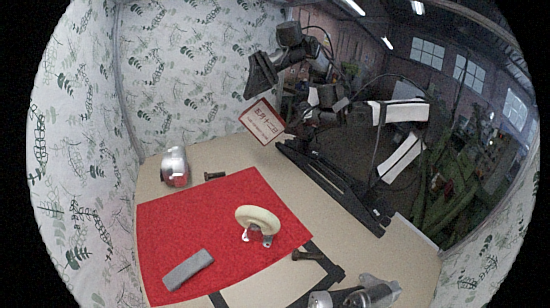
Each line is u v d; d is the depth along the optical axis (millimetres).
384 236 404
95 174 170
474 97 2173
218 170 623
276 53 325
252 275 294
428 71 3828
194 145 755
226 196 509
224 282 258
